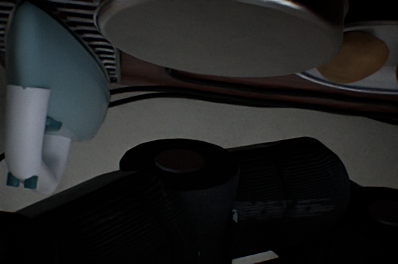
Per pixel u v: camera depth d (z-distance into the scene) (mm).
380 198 120
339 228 112
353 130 804
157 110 777
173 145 108
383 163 801
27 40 438
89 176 751
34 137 474
